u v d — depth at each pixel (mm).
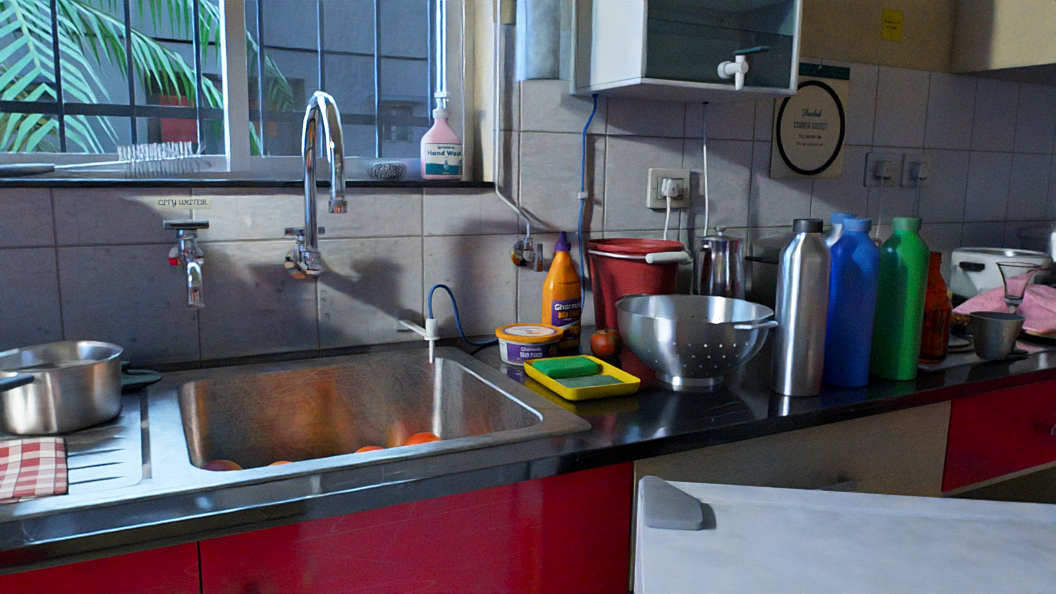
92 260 1202
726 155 1733
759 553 672
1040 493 1714
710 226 1744
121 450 891
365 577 825
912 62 1964
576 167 1565
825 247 1109
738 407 1079
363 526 815
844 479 1134
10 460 825
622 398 1115
